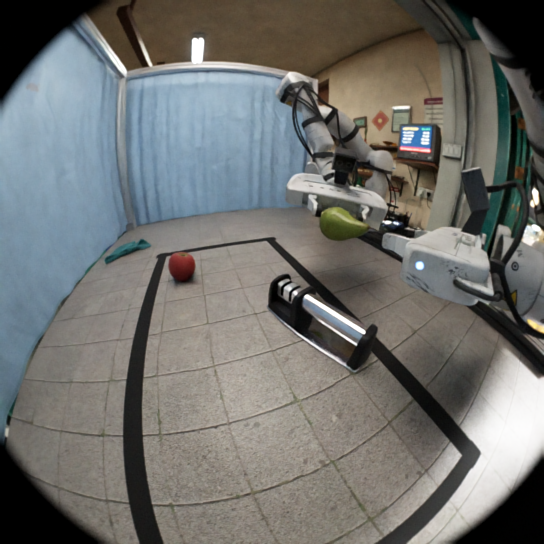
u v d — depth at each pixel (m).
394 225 1.236
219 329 0.297
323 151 0.466
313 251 0.586
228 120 0.800
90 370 0.177
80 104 0.229
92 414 0.122
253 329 0.301
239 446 0.142
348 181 0.391
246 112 0.805
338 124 0.462
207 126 0.775
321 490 0.097
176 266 0.379
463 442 0.093
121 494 0.053
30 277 0.175
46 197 0.221
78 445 0.075
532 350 0.129
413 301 0.366
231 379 0.219
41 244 0.221
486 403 0.122
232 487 0.100
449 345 0.243
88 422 0.110
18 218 0.133
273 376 0.227
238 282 0.422
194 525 0.052
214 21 0.669
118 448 0.101
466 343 0.237
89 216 0.456
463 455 0.077
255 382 0.218
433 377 0.197
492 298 0.067
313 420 0.172
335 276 0.456
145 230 0.794
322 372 0.232
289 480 0.110
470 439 0.090
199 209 0.999
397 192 1.578
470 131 0.481
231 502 0.084
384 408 0.174
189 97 0.649
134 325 0.280
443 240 0.130
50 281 0.256
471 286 0.080
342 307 0.354
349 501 0.081
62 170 0.269
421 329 0.289
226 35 0.951
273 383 0.218
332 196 0.307
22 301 0.144
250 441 0.149
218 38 0.985
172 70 0.496
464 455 0.076
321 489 0.098
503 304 0.089
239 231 0.741
